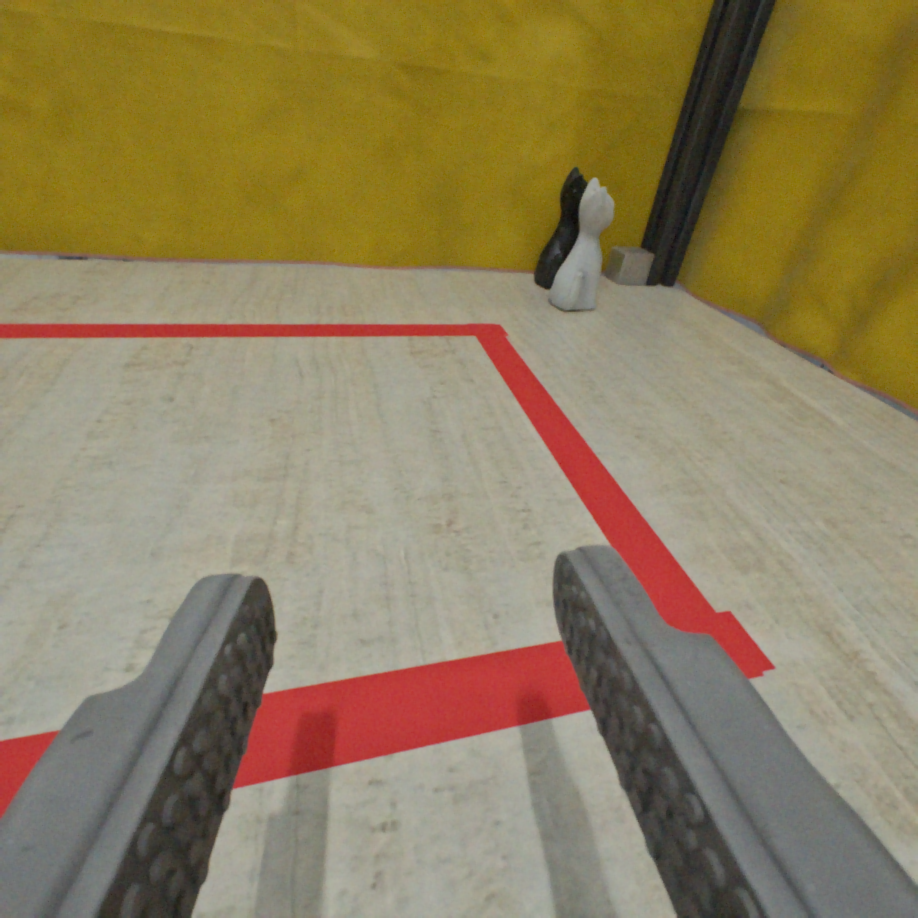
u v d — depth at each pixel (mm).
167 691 60
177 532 204
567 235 512
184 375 310
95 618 169
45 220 452
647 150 539
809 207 444
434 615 184
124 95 407
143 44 391
